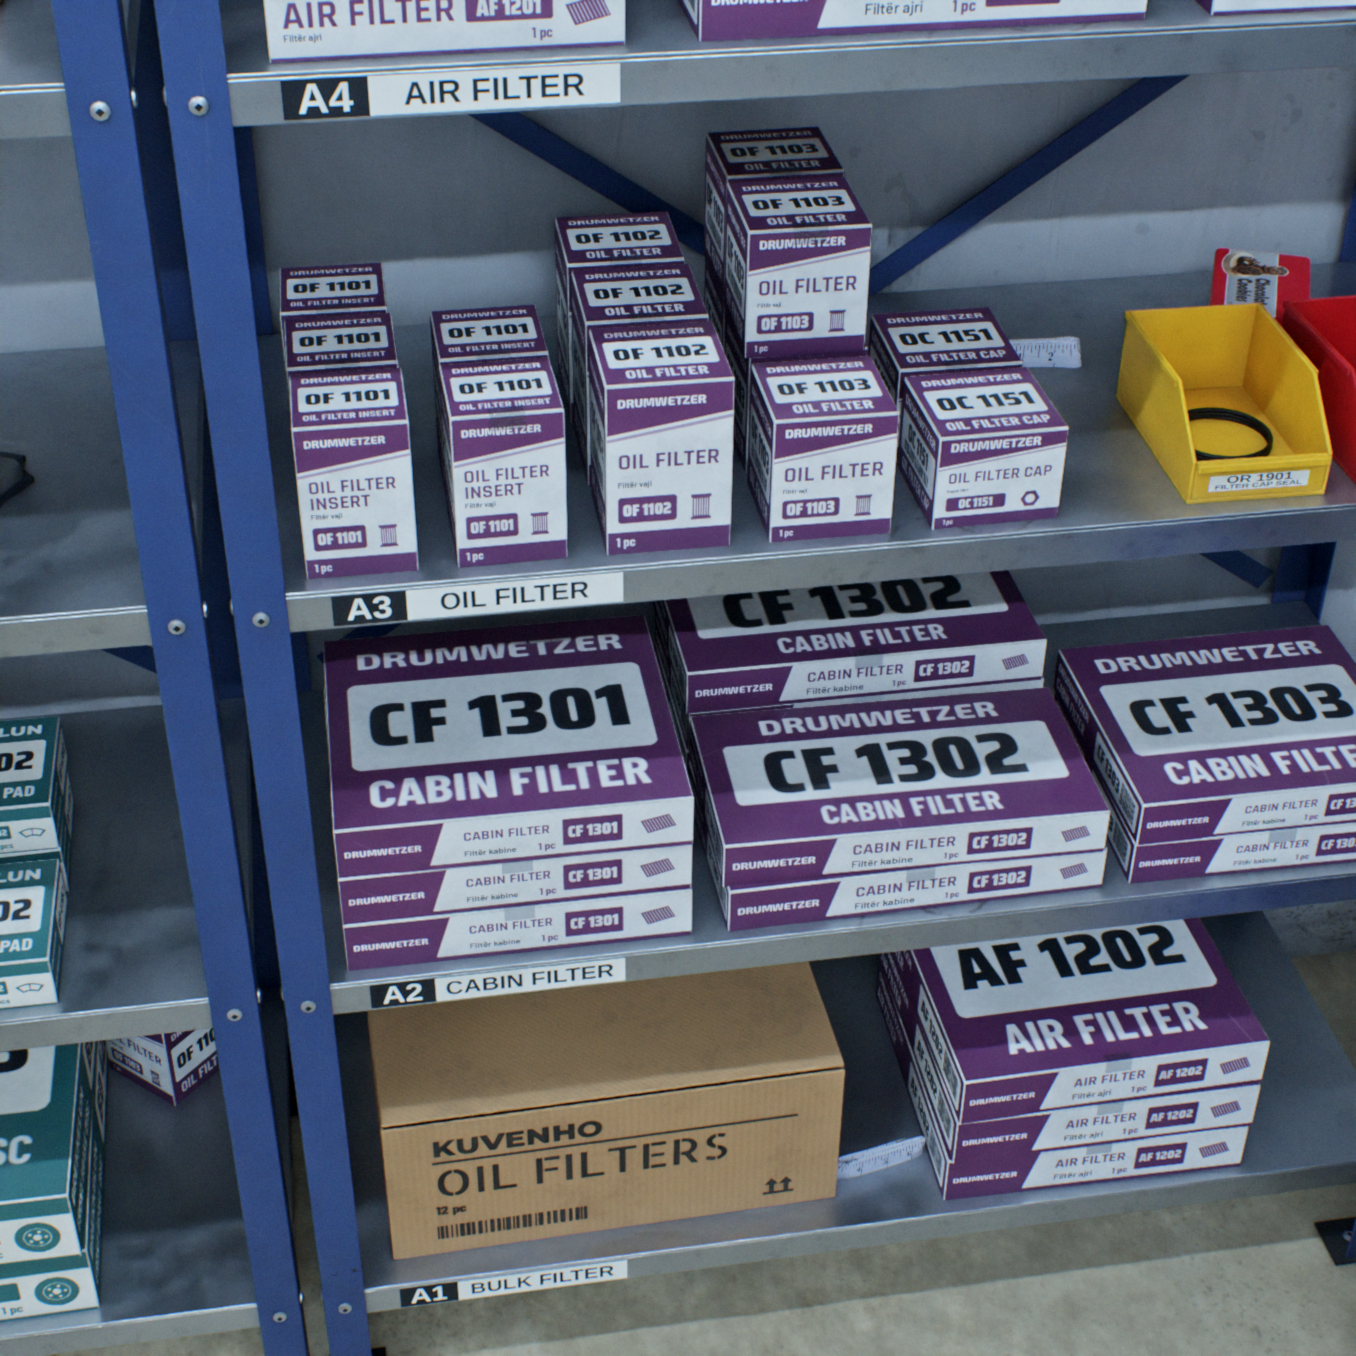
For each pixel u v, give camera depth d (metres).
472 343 1.523
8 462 1.579
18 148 1.684
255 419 1.393
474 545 1.495
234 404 1.384
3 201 1.706
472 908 1.683
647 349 1.485
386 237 1.777
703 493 1.501
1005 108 1.804
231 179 1.300
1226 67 1.370
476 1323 2.035
